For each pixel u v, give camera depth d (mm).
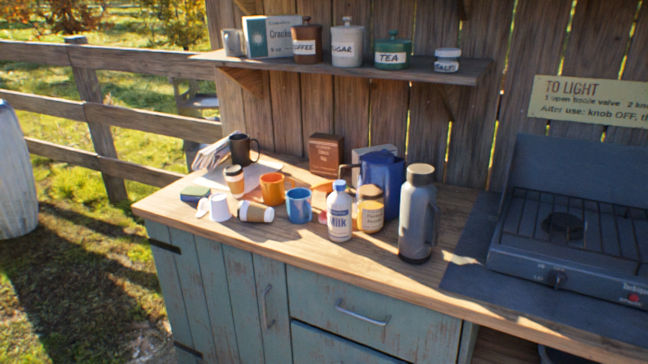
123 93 6542
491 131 1399
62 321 2163
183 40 8994
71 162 3288
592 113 1237
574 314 927
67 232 2946
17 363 1932
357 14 1459
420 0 1344
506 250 1026
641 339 859
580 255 996
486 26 1284
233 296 1407
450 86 1247
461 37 1329
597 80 1199
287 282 1248
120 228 2977
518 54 1273
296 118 1757
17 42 2994
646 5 1089
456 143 1472
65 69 8479
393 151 1477
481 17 1280
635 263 963
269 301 1326
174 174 2739
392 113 1543
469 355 1154
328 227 1212
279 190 1397
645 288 899
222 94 1899
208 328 1566
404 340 1115
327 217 1297
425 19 1359
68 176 3538
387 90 1517
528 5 1212
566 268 964
